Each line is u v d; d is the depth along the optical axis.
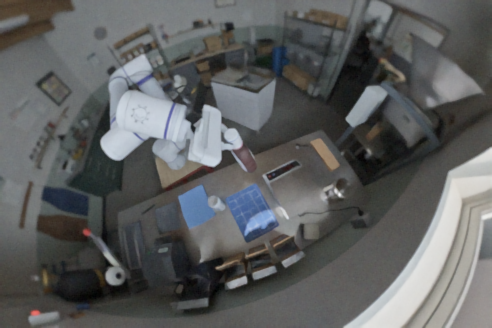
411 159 0.481
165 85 1.470
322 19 1.070
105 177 1.507
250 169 0.502
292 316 0.186
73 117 1.272
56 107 0.867
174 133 0.268
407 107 0.407
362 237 0.353
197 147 0.285
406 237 0.179
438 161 0.269
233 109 1.828
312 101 2.394
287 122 2.160
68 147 1.154
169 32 1.705
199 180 0.837
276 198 0.703
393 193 0.472
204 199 0.776
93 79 1.553
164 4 1.158
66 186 1.019
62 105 0.991
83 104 1.515
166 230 0.705
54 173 0.840
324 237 0.598
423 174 0.333
